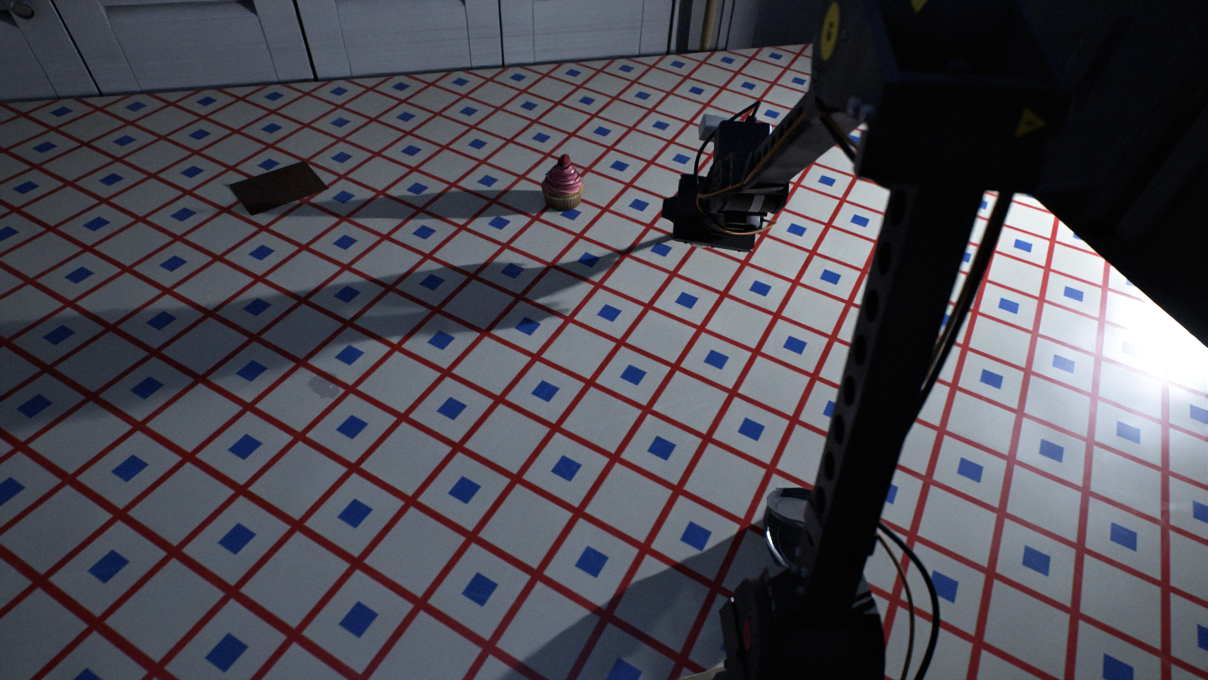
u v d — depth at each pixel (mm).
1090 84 2156
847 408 397
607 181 1136
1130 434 837
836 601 454
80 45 1330
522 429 793
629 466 768
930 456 799
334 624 636
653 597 669
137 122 1176
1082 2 1923
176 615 635
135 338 855
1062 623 675
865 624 466
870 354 368
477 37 1524
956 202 327
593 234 1041
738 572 691
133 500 709
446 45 1518
